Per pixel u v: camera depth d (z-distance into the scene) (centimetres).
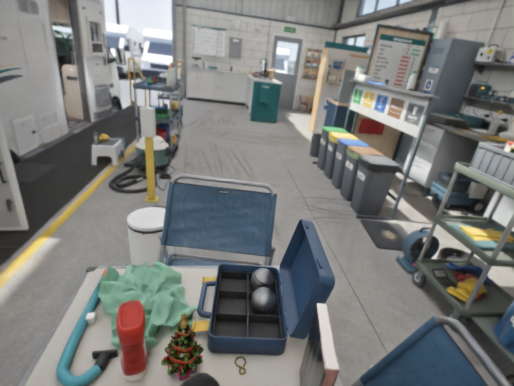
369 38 679.2
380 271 226.9
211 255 220.1
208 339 70.1
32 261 192.7
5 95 318.6
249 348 70.5
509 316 157.4
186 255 149.5
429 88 403.6
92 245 214.5
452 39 367.2
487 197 360.5
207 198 145.0
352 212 315.9
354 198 321.2
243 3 844.6
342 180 353.5
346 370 148.8
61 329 72.0
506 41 346.0
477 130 344.6
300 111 954.5
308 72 927.7
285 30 879.5
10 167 198.8
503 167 157.9
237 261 150.1
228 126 625.3
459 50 373.5
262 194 144.5
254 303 79.5
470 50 375.0
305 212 302.5
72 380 59.6
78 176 317.2
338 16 874.9
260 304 78.7
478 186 342.6
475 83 375.0
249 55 898.2
